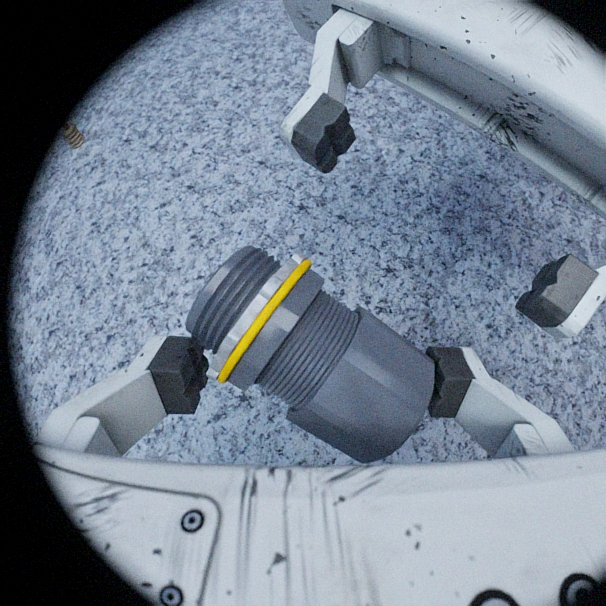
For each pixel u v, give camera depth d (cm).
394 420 8.0
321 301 8.4
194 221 27.3
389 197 29.6
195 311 7.5
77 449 5.3
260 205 28.3
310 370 7.8
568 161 9.6
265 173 29.4
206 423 22.5
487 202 30.4
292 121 9.0
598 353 26.6
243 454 22.1
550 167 9.8
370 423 7.9
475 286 27.6
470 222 29.5
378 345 8.3
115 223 26.7
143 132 30.1
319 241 27.7
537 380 25.5
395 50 9.7
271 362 7.7
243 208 28.1
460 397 9.3
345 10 8.7
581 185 9.6
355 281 26.8
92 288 24.7
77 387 22.3
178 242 26.6
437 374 9.4
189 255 26.3
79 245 25.8
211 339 7.8
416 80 10.5
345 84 10.5
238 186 28.7
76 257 25.4
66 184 27.7
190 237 26.8
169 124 30.6
